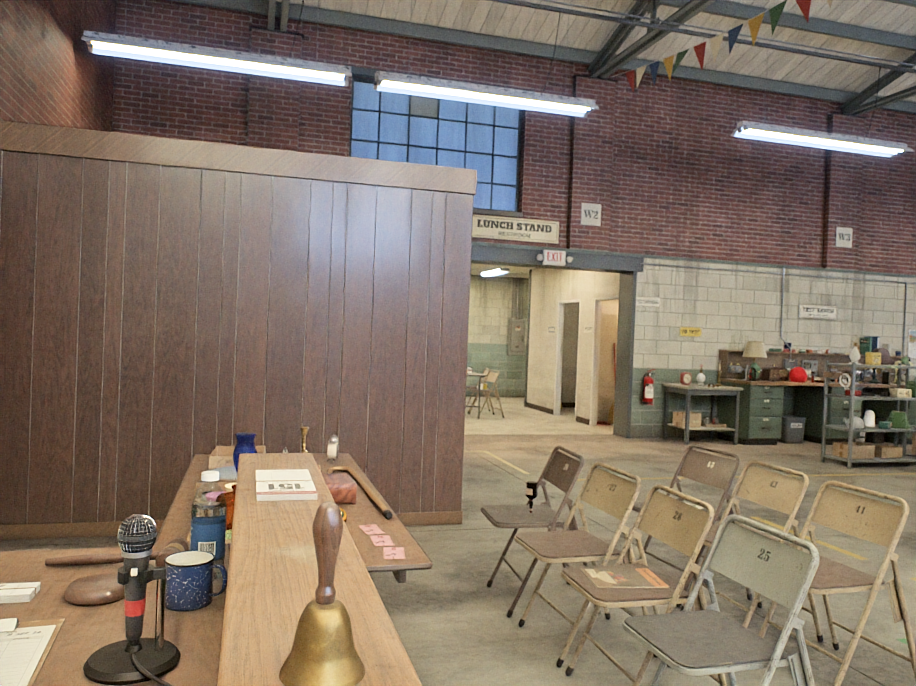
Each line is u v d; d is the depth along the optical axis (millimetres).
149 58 6939
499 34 9639
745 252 10963
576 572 2879
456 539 4914
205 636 1140
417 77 7448
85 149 4583
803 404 10941
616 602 2590
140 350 4708
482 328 16365
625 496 3227
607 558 3109
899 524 2885
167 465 4767
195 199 4781
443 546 4740
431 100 9762
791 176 11162
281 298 4943
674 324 10543
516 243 9962
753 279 10894
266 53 8918
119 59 8564
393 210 5140
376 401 5135
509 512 3819
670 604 2612
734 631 2347
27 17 5351
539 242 10054
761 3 9240
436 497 5269
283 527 1054
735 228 10912
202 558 1310
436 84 7433
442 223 5240
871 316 11505
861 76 10860
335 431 5061
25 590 1265
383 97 9585
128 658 1013
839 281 11323
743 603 3906
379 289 5125
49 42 5913
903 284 11665
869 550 5038
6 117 4967
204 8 8809
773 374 10438
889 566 4682
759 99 10974
